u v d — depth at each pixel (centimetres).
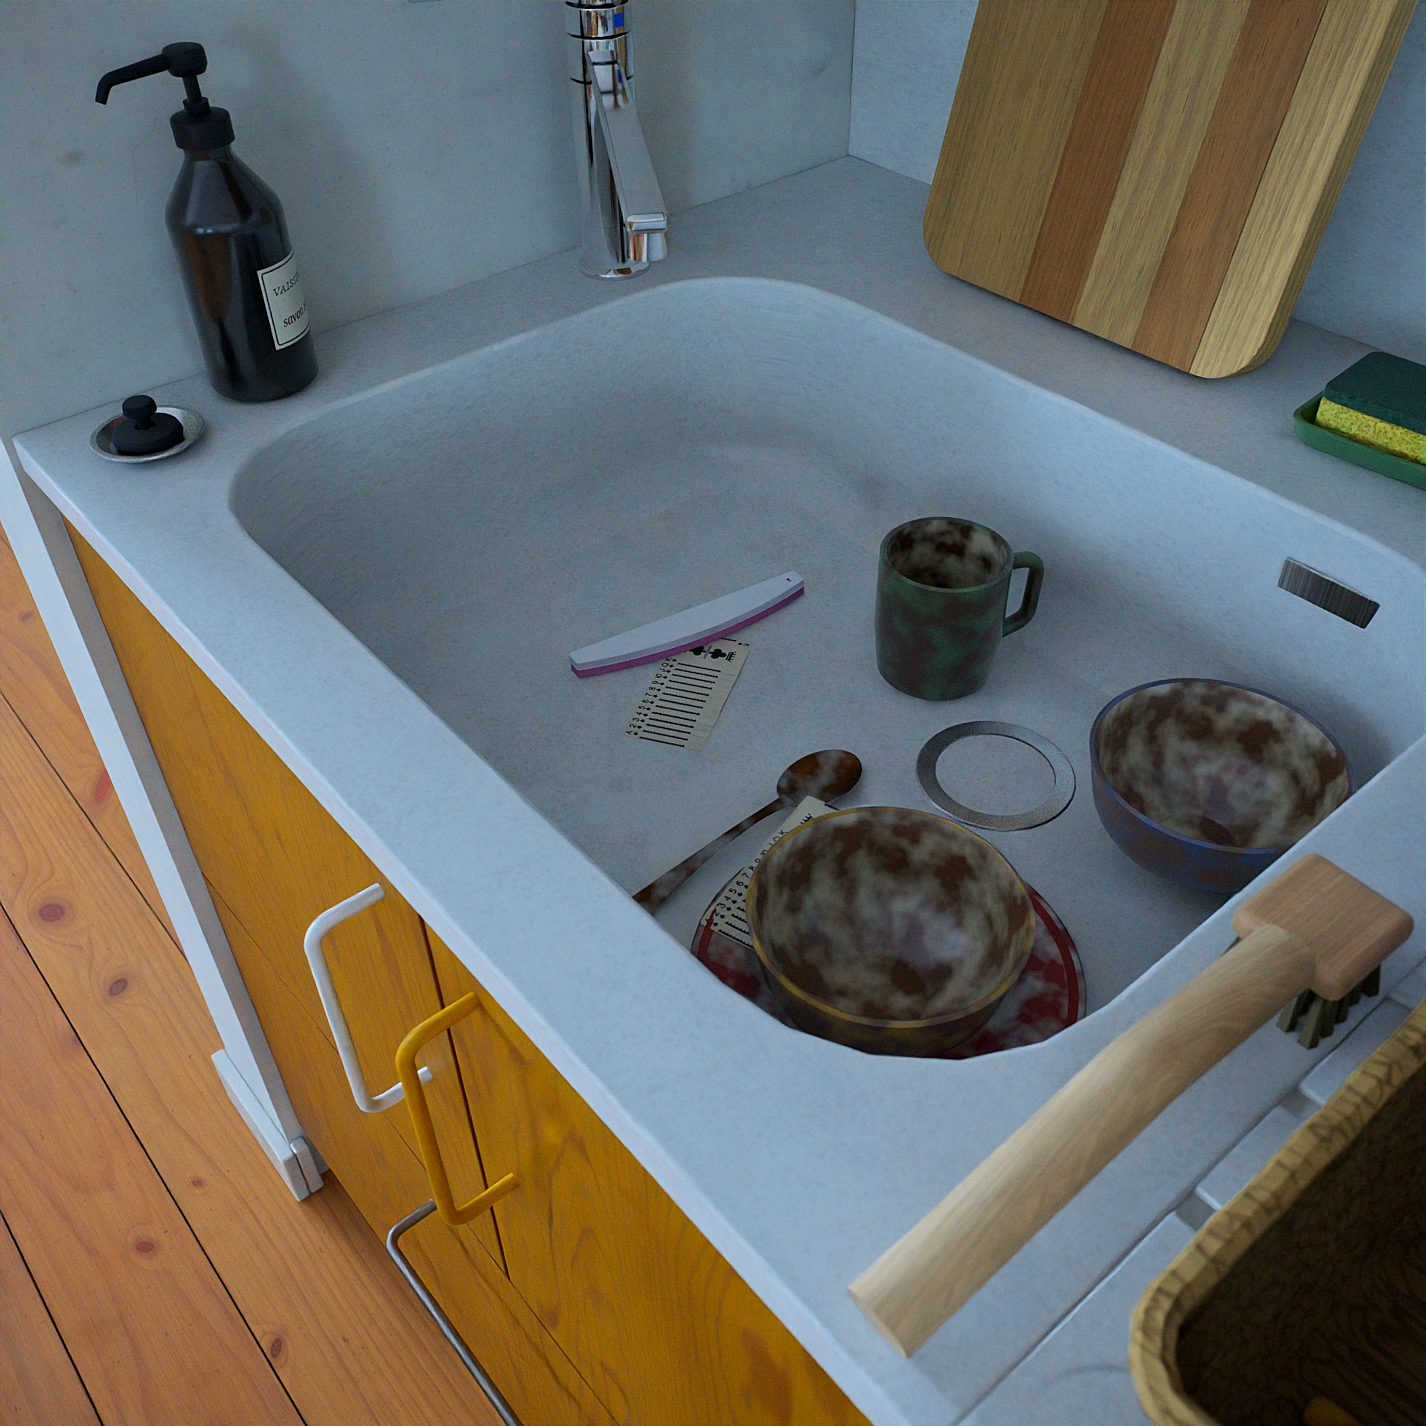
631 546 101.3
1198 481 79.2
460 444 93.3
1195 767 79.1
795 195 110.4
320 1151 130.1
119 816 180.8
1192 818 78.3
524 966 52.0
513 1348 93.3
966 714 86.5
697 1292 53.4
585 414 99.2
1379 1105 37.4
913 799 80.9
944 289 96.6
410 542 94.5
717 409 105.3
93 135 78.0
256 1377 125.6
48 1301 131.4
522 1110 62.2
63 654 104.7
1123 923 73.5
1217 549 80.1
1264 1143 45.8
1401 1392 38.9
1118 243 86.8
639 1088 47.8
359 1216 137.4
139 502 77.3
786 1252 43.2
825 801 80.0
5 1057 152.5
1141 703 77.4
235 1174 141.2
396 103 88.8
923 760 83.2
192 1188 140.1
